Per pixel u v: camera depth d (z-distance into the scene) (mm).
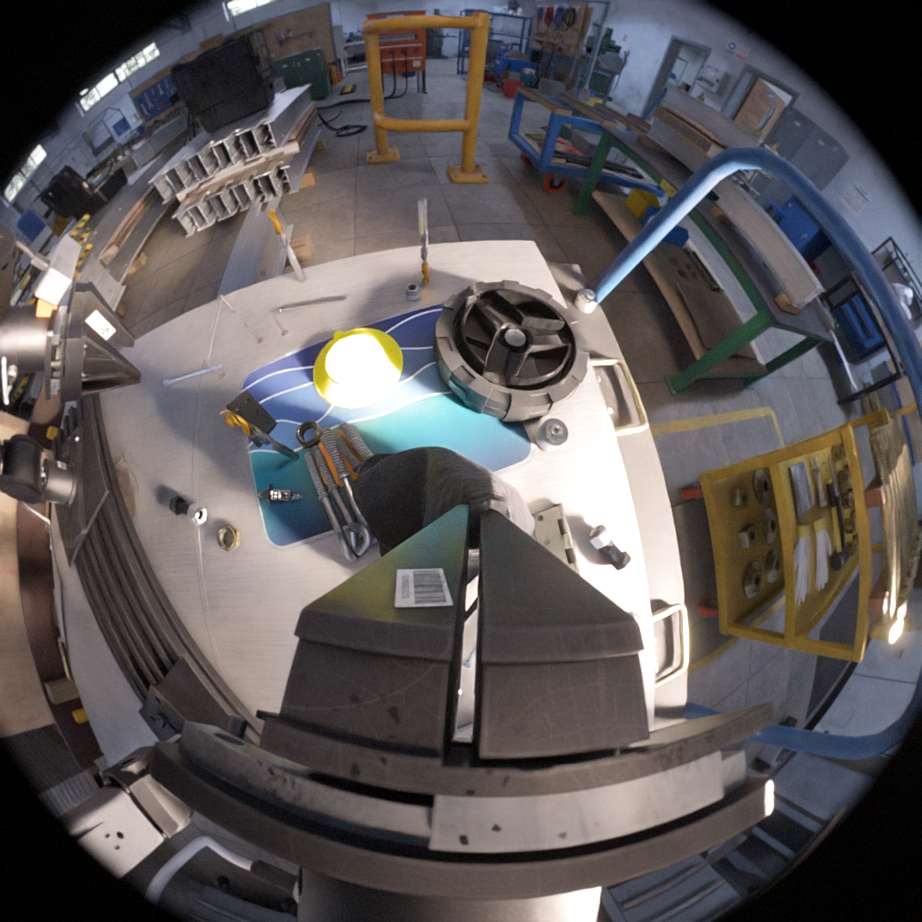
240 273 786
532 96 827
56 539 257
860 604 214
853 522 465
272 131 758
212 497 299
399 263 380
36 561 242
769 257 482
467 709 261
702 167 162
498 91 2180
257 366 338
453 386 307
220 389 329
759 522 777
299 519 297
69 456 243
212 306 362
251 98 671
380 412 325
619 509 313
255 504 300
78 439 250
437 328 301
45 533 289
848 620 789
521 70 1992
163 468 303
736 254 542
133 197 879
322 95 2037
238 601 275
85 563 225
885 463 197
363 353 321
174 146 1442
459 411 329
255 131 722
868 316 779
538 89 2043
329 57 1959
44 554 273
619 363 366
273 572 285
